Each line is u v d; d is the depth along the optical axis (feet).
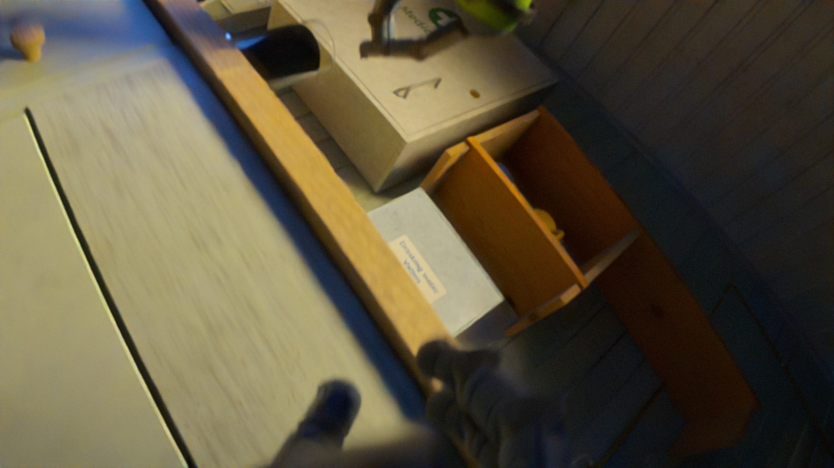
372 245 1.060
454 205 3.346
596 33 4.131
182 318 0.986
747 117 3.246
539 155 3.454
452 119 3.150
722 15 3.019
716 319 3.401
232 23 4.261
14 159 1.119
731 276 3.705
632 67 4.002
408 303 1.004
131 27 1.385
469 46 3.609
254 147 1.215
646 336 3.065
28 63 1.275
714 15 3.079
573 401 2.914
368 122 3.245
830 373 3.236
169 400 0.906
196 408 0.904
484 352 0.481
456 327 2.402
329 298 1.043
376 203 3.478
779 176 3.194
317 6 3.570
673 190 4.128
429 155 3.414
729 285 3.538
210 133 1.219
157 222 1.082
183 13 1.366
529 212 2.768
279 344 0.983
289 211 1.135
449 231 2.680
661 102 3.928
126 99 1.244
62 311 0.961
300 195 1.109
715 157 3.690
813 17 2.364
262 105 1.218
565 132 3.191
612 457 2.741
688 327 2.712
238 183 1.156
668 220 3.873
